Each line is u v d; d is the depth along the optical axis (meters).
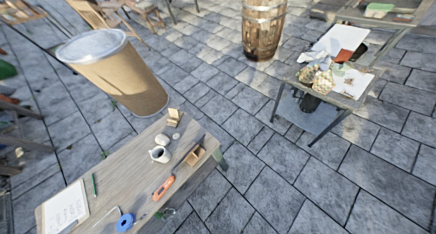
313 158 1.469
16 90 2.529
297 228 1.181
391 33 2.470
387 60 2.142
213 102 2.018
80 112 2.143
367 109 1.727
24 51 3.248
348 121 1.662
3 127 1.691
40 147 1.697
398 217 1.182
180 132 0.960
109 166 0.874
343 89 0.996
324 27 2.804
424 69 1.979
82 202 0.776
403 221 1.169
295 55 2.427
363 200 1.250
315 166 1.425
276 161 1.484
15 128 1.744
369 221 1.176
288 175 1.401
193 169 0.814
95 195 0.786
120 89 1.526
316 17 3.045
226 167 1.431
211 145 0.885
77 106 2.220
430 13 2.156
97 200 0.776
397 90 1.838
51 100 2.334
